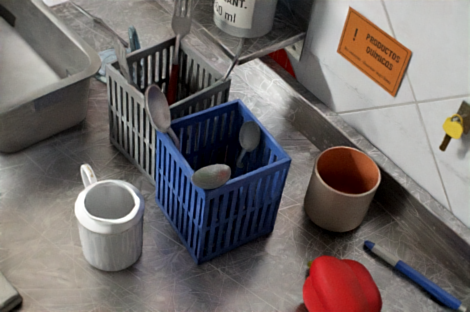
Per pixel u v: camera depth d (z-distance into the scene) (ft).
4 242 2.348
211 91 2.416
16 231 2.387
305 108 2.818
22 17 2.996
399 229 2.605
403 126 2.478
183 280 2.326
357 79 2.579
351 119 2.713
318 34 2.658
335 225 2.495
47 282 2.256
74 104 2.674
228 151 2.584
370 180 2.541
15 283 2.238
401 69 2.350
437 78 2.241
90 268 2.316
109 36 3.258
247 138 2.352
